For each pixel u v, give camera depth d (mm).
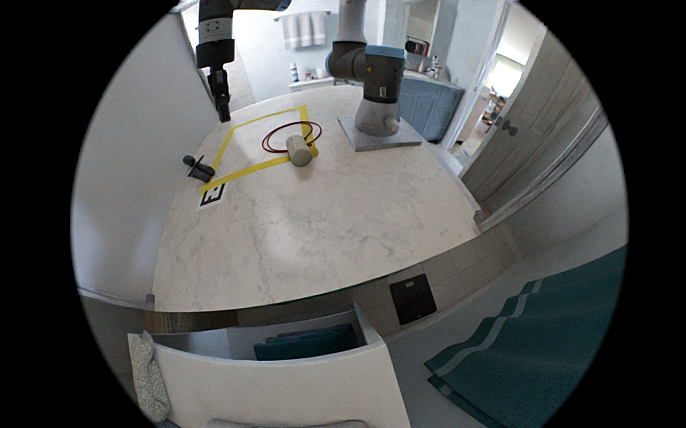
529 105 279
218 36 68
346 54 218
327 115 423
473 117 1358
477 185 926
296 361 118
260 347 313
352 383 103
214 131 458
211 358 105
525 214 860
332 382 103
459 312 734
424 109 1246
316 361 115
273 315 866
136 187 143
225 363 100
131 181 125
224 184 287
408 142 327
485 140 521
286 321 773
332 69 267
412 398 238
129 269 107
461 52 744
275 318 777
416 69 1139
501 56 1678
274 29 557
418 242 223
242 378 94
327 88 603
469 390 137
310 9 467
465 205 257
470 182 853
